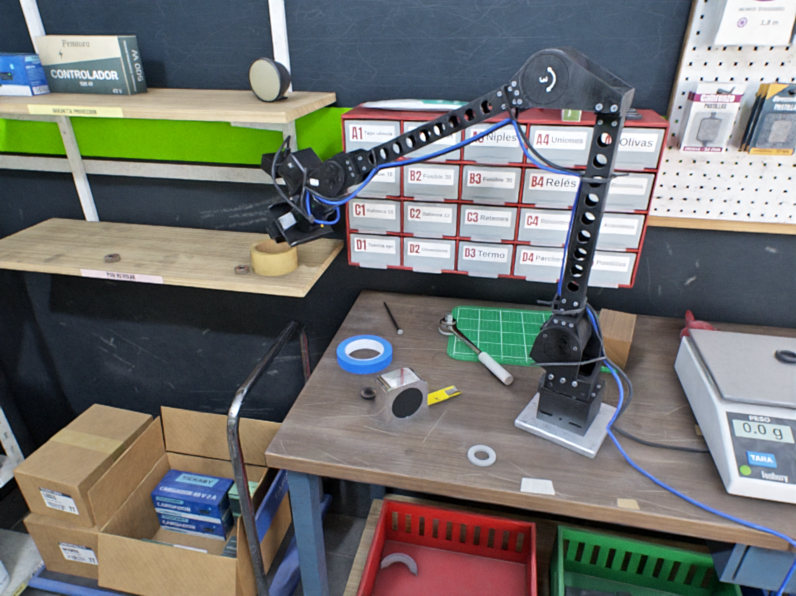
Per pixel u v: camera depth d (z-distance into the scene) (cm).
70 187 145.0
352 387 103.2
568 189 102.2
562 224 105.6
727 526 74.9
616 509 77.7
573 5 101.9
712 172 108.3
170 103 103.0
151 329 163.2
